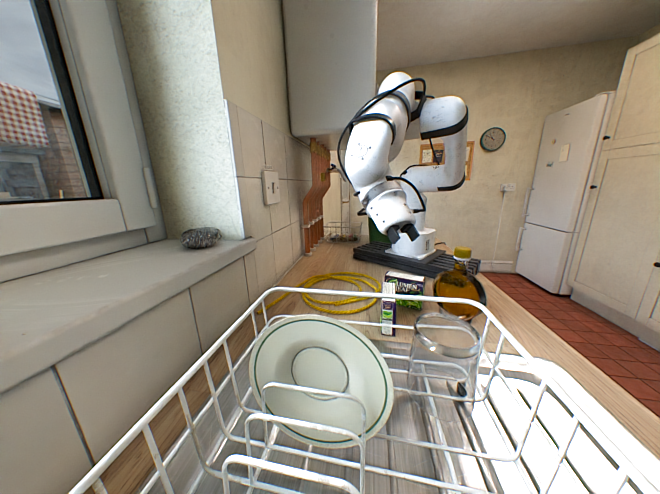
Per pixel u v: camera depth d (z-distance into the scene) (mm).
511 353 361
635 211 1622
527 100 2383
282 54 685
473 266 627
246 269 492
